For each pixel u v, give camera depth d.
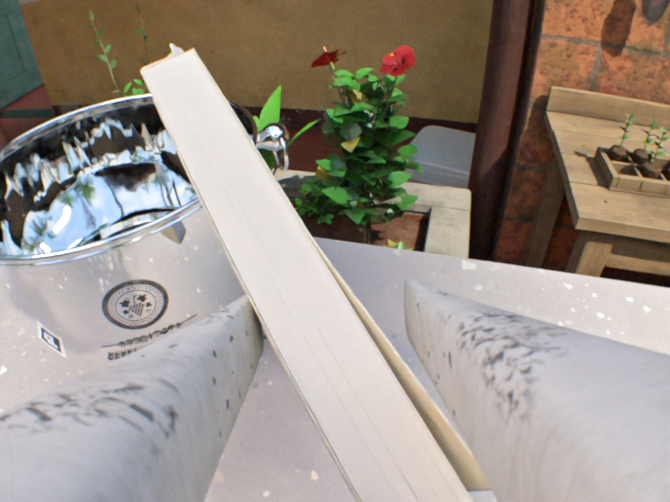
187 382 0.058
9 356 0.503
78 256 0.272
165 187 0.538
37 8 2.900
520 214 1.455
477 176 1.447
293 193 1.492
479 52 2.413
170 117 0.125
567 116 1.159
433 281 0.575
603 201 0.842
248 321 0.099
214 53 2.844
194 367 0.062
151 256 0.298
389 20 2.437
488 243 1.609
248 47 2.761
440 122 2.754
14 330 0.537
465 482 0.092
